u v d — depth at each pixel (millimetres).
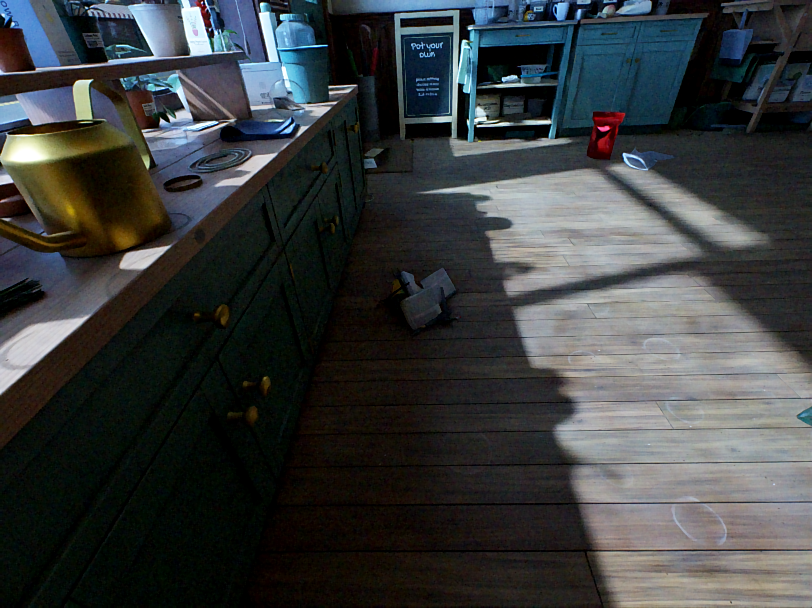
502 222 1824
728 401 918
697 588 618
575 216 1846
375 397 974
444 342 1135
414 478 792
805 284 1301
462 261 1531
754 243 1552
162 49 804
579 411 912
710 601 604
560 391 964
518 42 2754
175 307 443
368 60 3214
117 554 342
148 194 416
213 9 1003
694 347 1074
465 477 789
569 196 2065
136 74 632
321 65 1225
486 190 2197
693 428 862
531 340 1127
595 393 955
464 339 1143
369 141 3327
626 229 1706
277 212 745
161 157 744
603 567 648
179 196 546
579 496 747
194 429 460
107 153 369
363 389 997
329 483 790
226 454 547
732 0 2943
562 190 2145
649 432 857
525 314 1230
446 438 866
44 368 270
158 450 401
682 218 1777
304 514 741
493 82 3008
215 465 518
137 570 375
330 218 1212
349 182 1555
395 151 2979
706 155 2582
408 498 758
